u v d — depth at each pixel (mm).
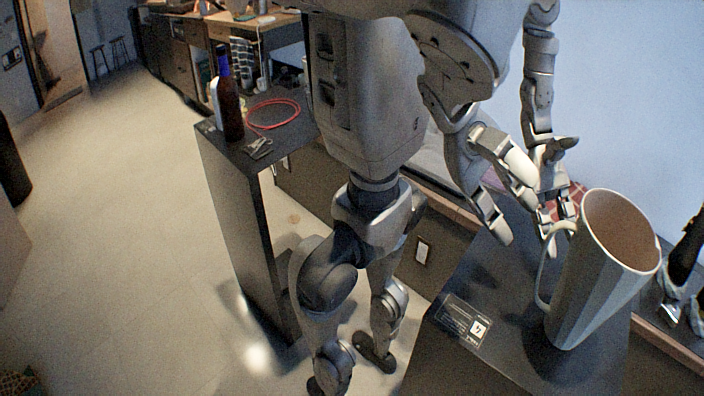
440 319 427
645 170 751
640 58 654
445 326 418
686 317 479
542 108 450
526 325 397
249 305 1250
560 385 314
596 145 893
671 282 556
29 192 1843
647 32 600
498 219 379
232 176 786
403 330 1145
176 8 2155
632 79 703
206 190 1832
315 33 364
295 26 1585
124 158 2162
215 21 1742
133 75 3835
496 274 476
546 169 454
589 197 323
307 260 519
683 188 626
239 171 731
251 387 984
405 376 548
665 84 602
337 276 501
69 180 1971
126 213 1681
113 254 1431
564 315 329
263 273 921
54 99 3700
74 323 1082
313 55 382
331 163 1360
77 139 2505
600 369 310
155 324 1149
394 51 340
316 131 843
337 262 510
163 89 3220
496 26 131
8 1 2453
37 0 3610
